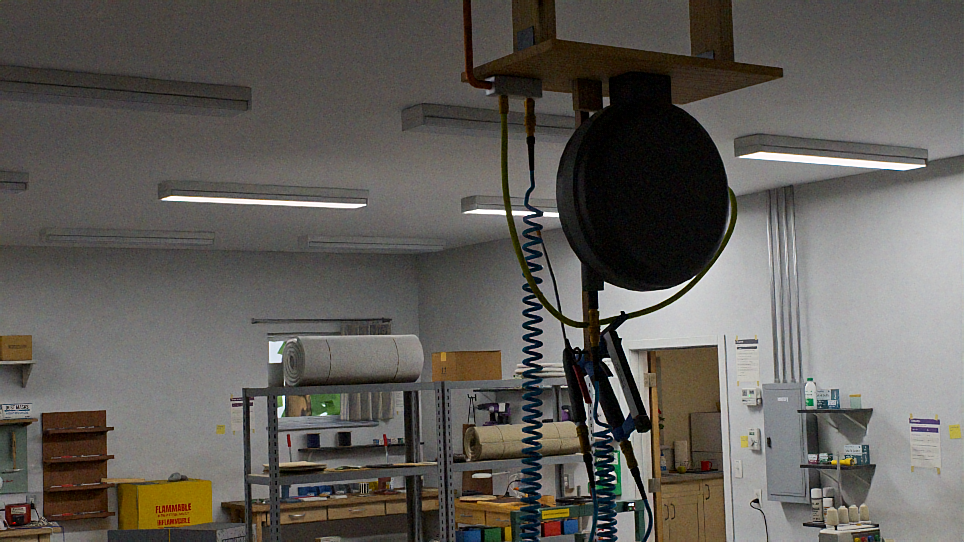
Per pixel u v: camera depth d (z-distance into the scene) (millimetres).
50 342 10893
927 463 7921
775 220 8947
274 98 5568
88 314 11073
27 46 4592
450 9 4312
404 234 10971
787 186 8833
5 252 10757
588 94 2688
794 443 8646
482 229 10796
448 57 4958
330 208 9165
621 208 2544
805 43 4927
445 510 7356
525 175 7954
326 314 12218
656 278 2595
